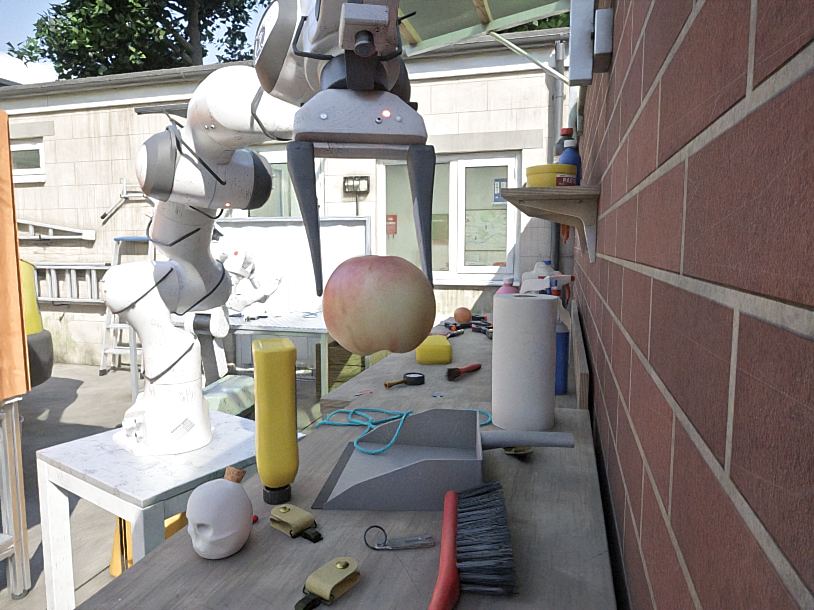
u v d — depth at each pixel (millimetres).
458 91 4364
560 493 721
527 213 1829
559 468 802
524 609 492
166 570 551
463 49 4194
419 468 668
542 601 503
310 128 455
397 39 504
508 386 961
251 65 4675
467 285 4489
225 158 890
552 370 966
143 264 1101
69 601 1175
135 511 938
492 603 500
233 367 5183
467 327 2404
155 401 1129
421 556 576
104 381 4975
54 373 5282
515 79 4236
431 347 1678
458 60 4313
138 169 867
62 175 5525
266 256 4377
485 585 519
